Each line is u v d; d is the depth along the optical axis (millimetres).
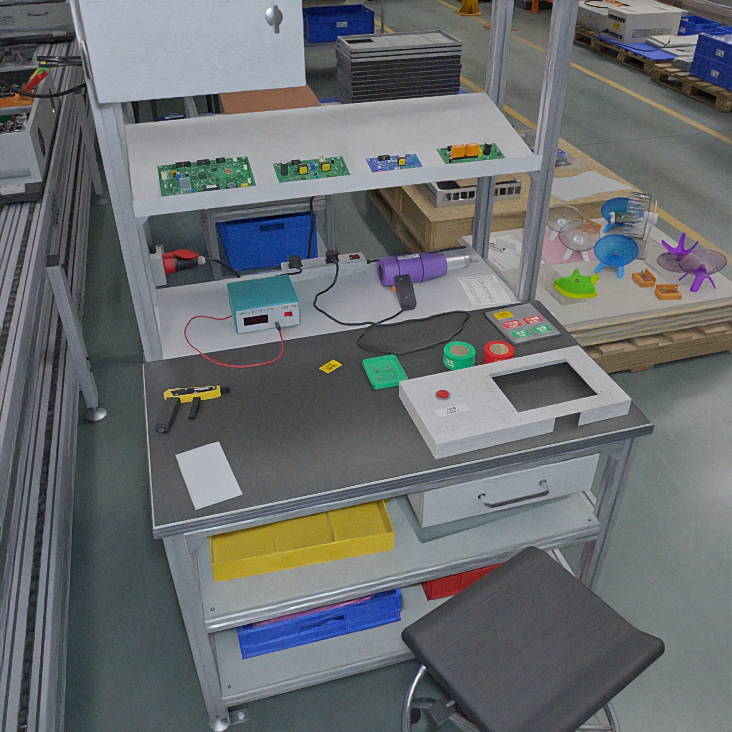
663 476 2434
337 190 1583
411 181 1620
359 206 4233
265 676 1708
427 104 1844
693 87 6001
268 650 1745
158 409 1556
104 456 2528
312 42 6346
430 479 1412
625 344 2877
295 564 1589
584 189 3661
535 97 6026
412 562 1608
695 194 4372
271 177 1590
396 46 4949
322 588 1552
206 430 1500
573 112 5692
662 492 2374
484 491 1511
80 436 2613
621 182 3743
